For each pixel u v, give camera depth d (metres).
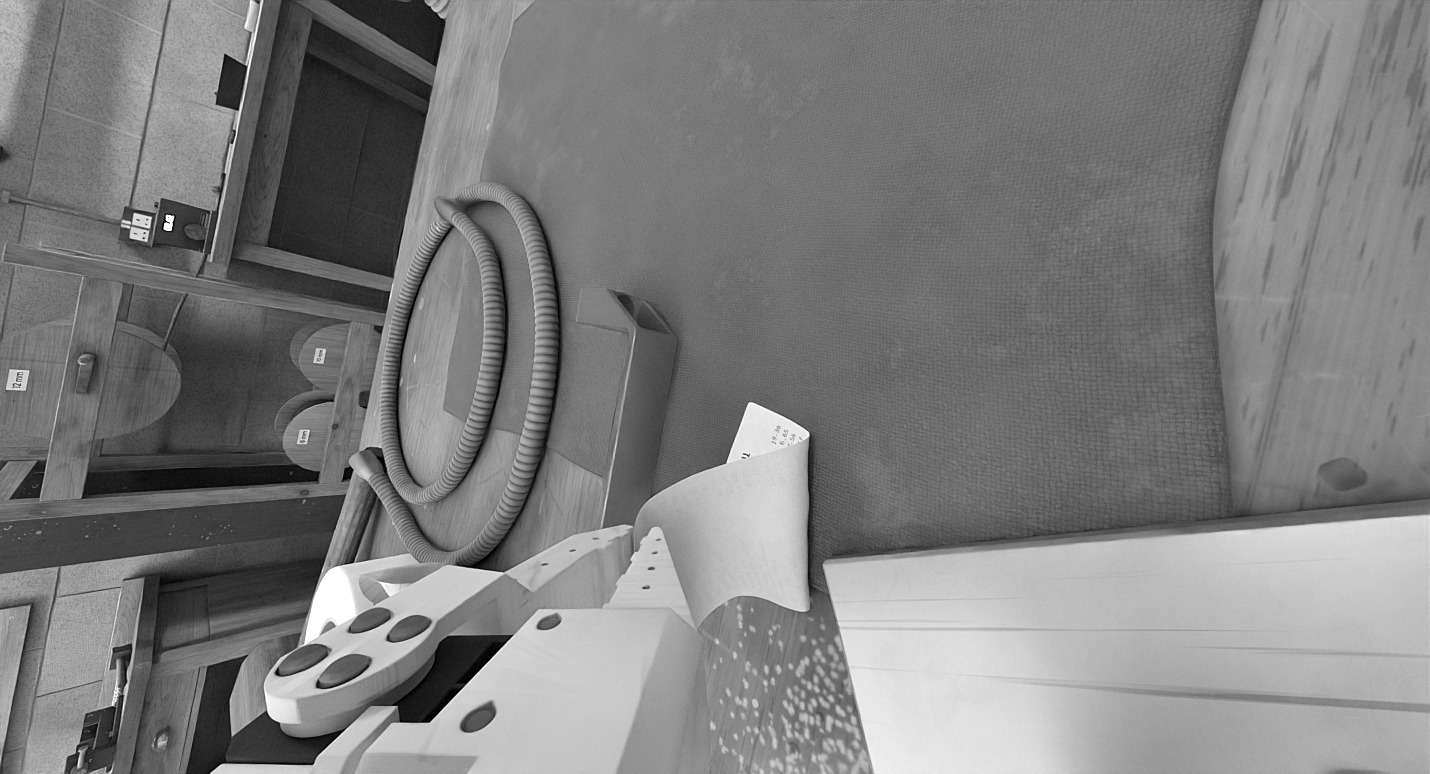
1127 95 0.118
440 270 0.425
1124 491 0.109
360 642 0.072
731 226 0.200
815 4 0.185
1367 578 0.081
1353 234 0.093
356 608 0.301
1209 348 0.103
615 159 0.263
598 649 0.072
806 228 0.174
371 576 0.232
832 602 0.141
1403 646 0.078
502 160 0.364
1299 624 0.085
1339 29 0.098
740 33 0.211
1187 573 0.094
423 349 0.428
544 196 0.312
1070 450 0.117
